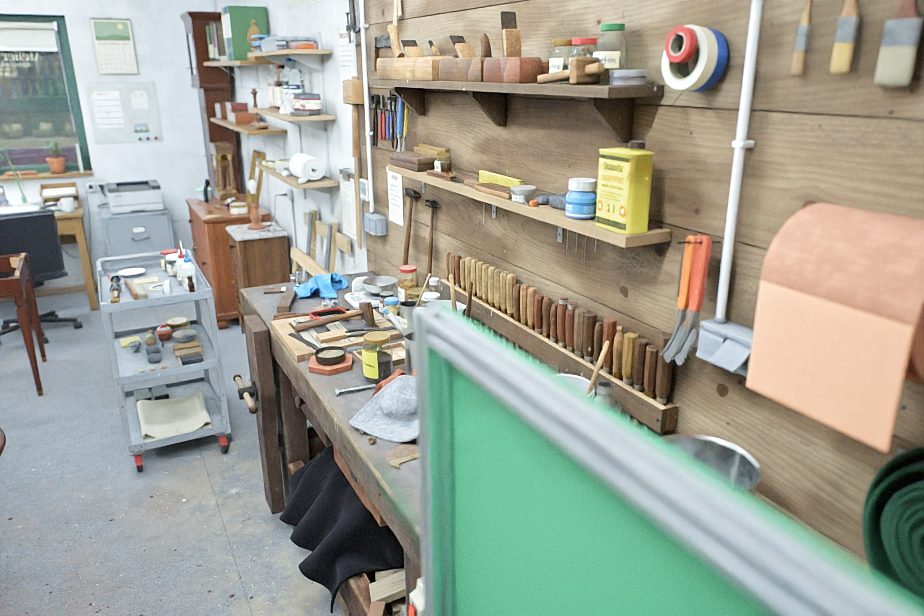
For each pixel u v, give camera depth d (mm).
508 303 2071
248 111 4861
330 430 1922
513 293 2033
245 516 2908
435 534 826
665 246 1505
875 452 1148
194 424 3378
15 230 4460
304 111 3380
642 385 1605
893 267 862
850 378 917
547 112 1814
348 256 3606
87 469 3259
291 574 2573
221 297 4911
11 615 2395
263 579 2549
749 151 1275
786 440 1301
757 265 1298
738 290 1347
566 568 618
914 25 971
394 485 1553
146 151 5787
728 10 1270
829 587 352
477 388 720
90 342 4770
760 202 1270
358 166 3187
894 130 1041
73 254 5752
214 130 5550
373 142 2897
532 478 647
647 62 1469
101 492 3081
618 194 1440
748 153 1277
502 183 1995
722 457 1339
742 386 1375
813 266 947
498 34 1967
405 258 2710
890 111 1043
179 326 3603
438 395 780
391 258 2994
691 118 1385
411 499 1502
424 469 815
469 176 2216
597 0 1578
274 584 2524
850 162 1108
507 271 2126
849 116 1107
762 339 1033
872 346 883
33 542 2761
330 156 3614
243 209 4861
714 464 1354
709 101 1340
